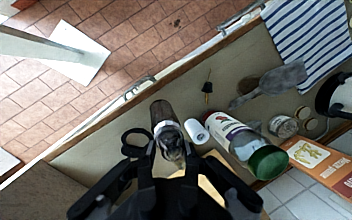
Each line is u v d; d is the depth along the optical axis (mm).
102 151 334
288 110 426
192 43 1150
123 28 1009
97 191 94
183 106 343
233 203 90
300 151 413
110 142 331
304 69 336
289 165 483
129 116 321
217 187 116
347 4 352
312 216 361
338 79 375
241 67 343
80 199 88
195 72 322
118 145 338
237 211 85
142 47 1077
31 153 1151
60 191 302
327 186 334
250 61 344
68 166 328
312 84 394
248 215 82
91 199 87
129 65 1098
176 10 1049
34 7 869
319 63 386
